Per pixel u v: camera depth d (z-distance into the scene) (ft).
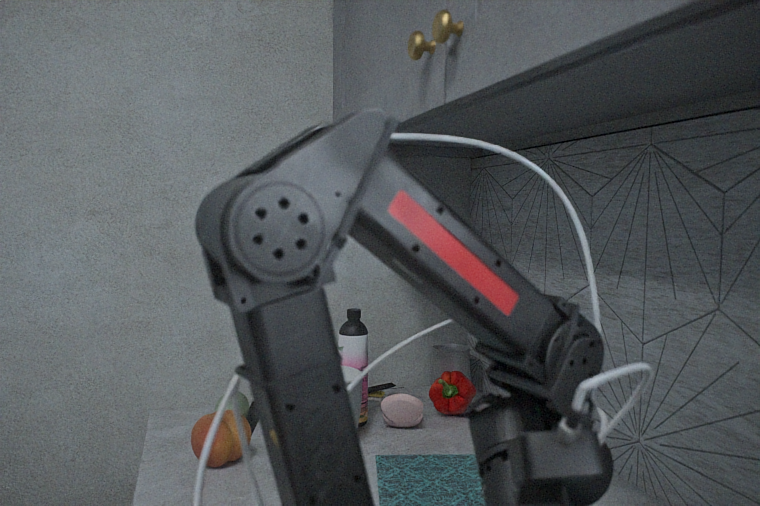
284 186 1.019
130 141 3.611
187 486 2.718
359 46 3.378
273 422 1.118
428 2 2.355
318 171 1.047
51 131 3.477
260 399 1.162
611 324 2.901
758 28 1.450
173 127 3.681
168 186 3.695
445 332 4.349
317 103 3.946
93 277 3.599
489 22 1.884
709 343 2.356
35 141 3.455
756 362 2.161
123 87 3.579
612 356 2.897
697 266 2.407
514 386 1.607
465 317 1.354
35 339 3.525
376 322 4.178
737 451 2.240
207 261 1.157
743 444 2.216
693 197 2.422
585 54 1.501
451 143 3.943
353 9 3.490
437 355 4.000
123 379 3.691
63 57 3.471
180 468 2.906
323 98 3.956
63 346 3.574
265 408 1.144
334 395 1.149
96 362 3.636
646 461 2.689
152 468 2.903
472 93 2.011
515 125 3.101
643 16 1.249
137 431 3.737
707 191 2.356
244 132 3.814
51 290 3.534
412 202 1.209
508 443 1.197
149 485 2.724
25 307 3.497
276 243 1.019
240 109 3.797
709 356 2.356
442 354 3.973
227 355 3.876
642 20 1.252
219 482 2.761
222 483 2.751
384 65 2.955
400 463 2.973
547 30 1.582
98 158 3.563
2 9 3.361
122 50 3.564
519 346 1.370
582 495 1.496
